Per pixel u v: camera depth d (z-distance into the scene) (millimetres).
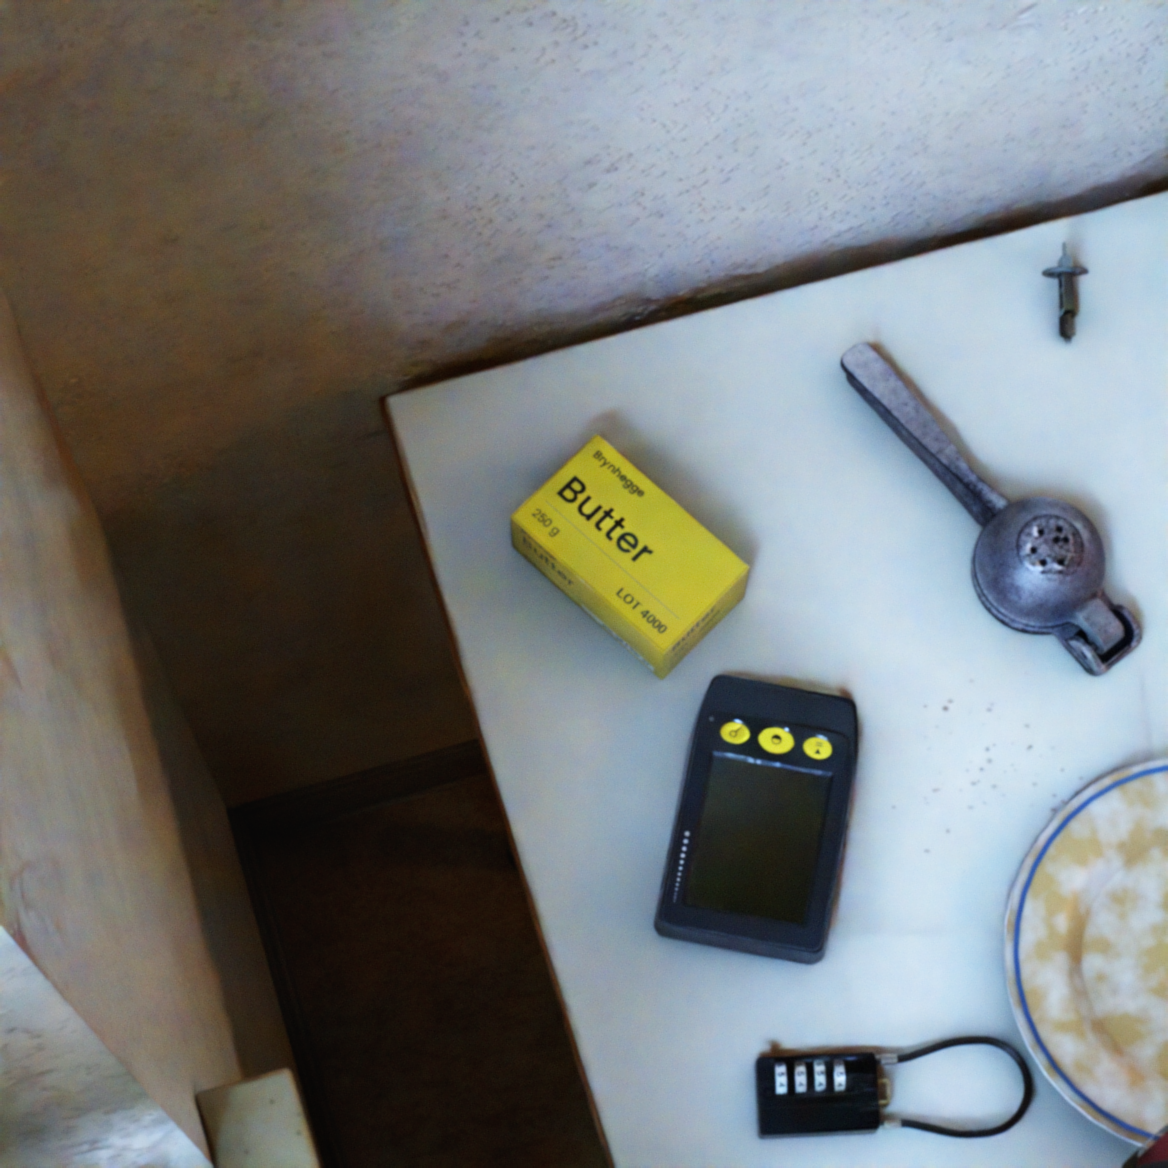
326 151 1138
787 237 1349
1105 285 1334
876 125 1264
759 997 1201
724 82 1185
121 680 1254
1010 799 1236
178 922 1183
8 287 1159
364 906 1972
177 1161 968
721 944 1195
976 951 1209
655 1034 1195
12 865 681
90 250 1152
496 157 1187
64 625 1030
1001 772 1241
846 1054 1178
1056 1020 1181
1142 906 1212
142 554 1471
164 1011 989
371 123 1128
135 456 1356
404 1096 1920
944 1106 1183
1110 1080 1171
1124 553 1281
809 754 1215
